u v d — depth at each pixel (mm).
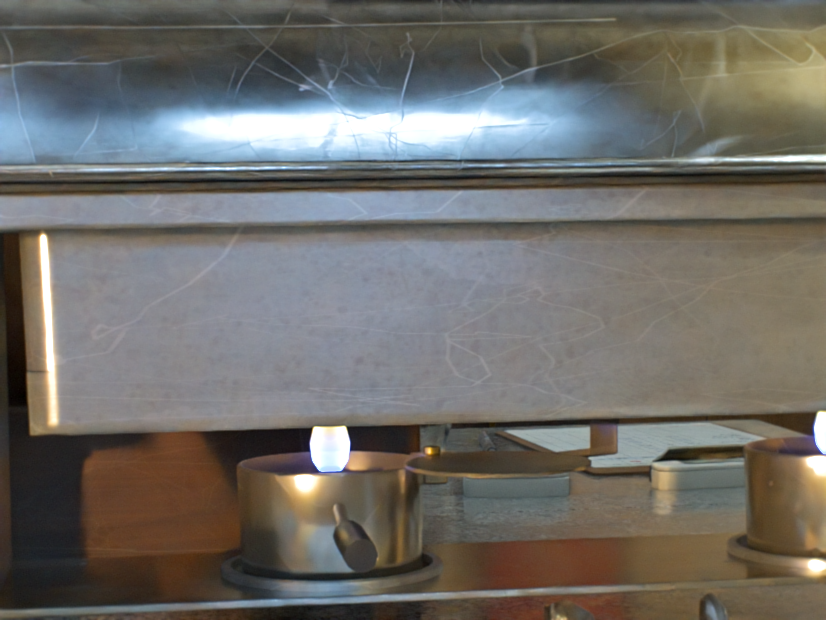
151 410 725
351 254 731
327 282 730
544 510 1319
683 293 750
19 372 1130
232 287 726
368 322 734
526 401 744
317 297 730
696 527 1232
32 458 1093
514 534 1216
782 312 756
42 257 716
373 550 757
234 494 1109
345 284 731
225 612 979
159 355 724
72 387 720
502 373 742
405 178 713
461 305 738
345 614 969
